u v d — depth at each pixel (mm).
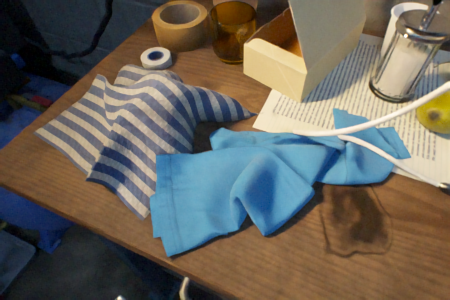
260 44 475
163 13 575
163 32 542
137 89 408
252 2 553
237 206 335
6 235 1240
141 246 343
